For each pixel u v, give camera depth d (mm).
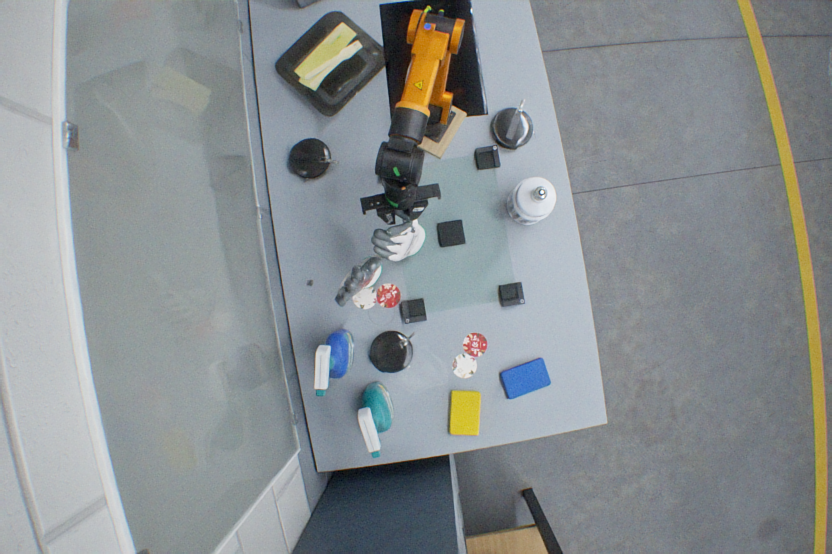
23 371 395
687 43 2217
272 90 1304
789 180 2203
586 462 2178
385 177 891
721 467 2177
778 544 2168
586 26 2218
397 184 889
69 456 433
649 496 2175
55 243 471
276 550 905
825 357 2187
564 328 1292
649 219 2200
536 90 1304
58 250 475
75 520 415
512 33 1307
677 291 2193
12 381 378
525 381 1271
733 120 2209
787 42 2219
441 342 1291
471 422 1269
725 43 2217
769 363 2187
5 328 381
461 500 2175
